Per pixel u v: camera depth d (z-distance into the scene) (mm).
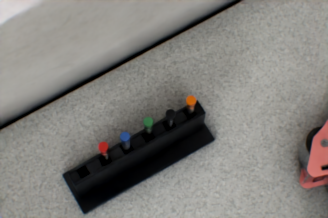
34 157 929
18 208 909
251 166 926
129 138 820
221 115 947
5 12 727
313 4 998
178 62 970
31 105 954
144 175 914
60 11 783
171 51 975
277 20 990
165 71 966
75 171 852
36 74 883
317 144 872
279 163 927
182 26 994
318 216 906
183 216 906
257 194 915
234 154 931
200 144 927
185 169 925
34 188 917
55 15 785
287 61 971
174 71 966
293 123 944
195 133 931
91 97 955
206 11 994
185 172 923
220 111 949
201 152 932
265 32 984
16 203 911
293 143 936
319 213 907
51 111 949
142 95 956
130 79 963
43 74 893
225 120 945
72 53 886
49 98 965
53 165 926
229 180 920
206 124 943
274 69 968
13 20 748
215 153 931
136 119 945
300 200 912
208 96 955
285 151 932
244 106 951
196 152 932
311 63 970
